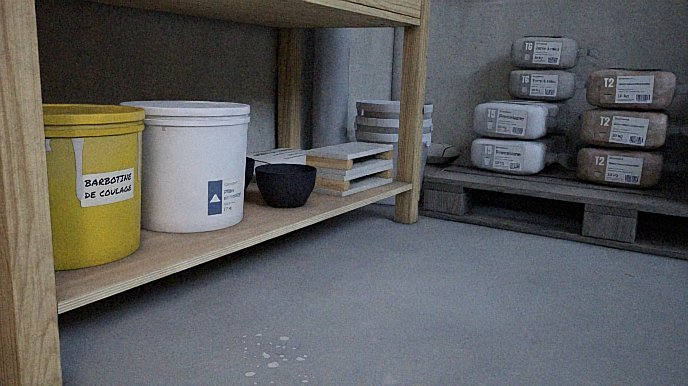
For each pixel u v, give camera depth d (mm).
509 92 2399
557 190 1797
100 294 896
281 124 2101
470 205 2006
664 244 1677
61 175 925
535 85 2321
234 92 1916
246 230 1245
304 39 2205
